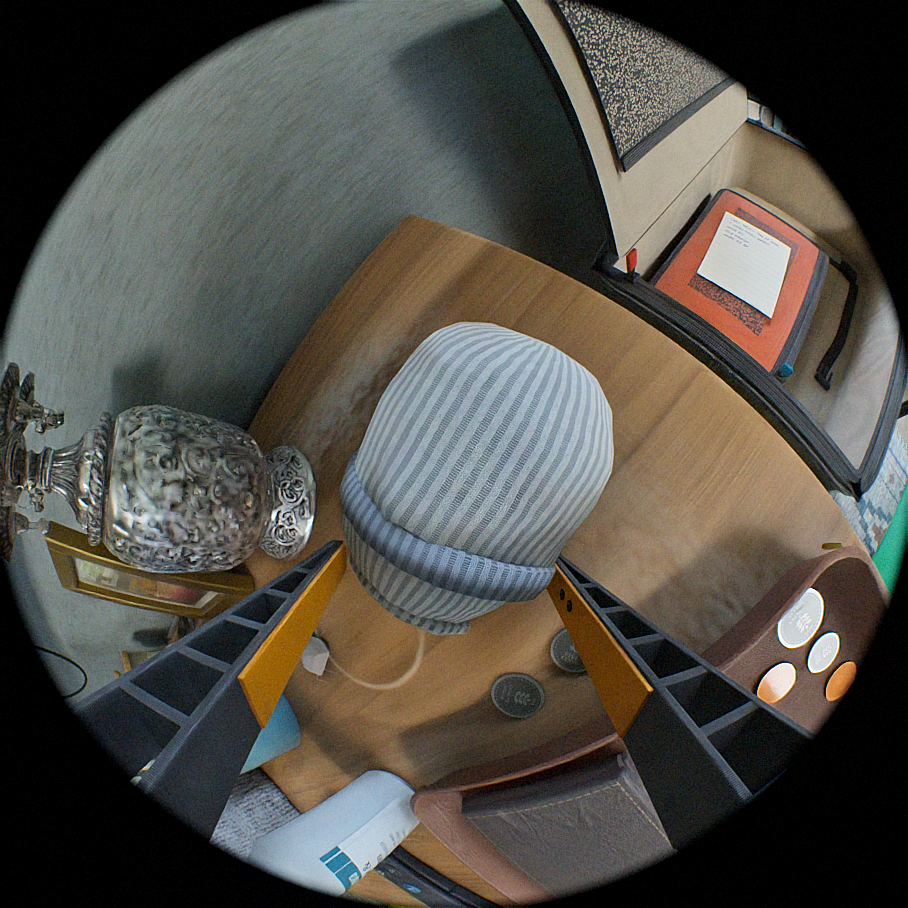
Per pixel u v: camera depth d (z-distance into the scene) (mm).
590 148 140
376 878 98
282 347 251
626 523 107
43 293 68
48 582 146
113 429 91
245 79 74
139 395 175
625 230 213
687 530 95
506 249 157
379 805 95
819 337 230
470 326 91
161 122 62
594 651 61
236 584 193
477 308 157
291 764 165
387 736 132
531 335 140
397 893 84
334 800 93
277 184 150
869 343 145
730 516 87
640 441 110
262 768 184
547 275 141
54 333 90
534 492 74
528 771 74
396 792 108
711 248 254
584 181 301
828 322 219
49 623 152
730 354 188
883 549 240
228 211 142
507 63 139
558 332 134
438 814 89
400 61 113
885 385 103
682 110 120
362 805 92
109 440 87
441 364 81
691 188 244
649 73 88
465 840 78
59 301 82
